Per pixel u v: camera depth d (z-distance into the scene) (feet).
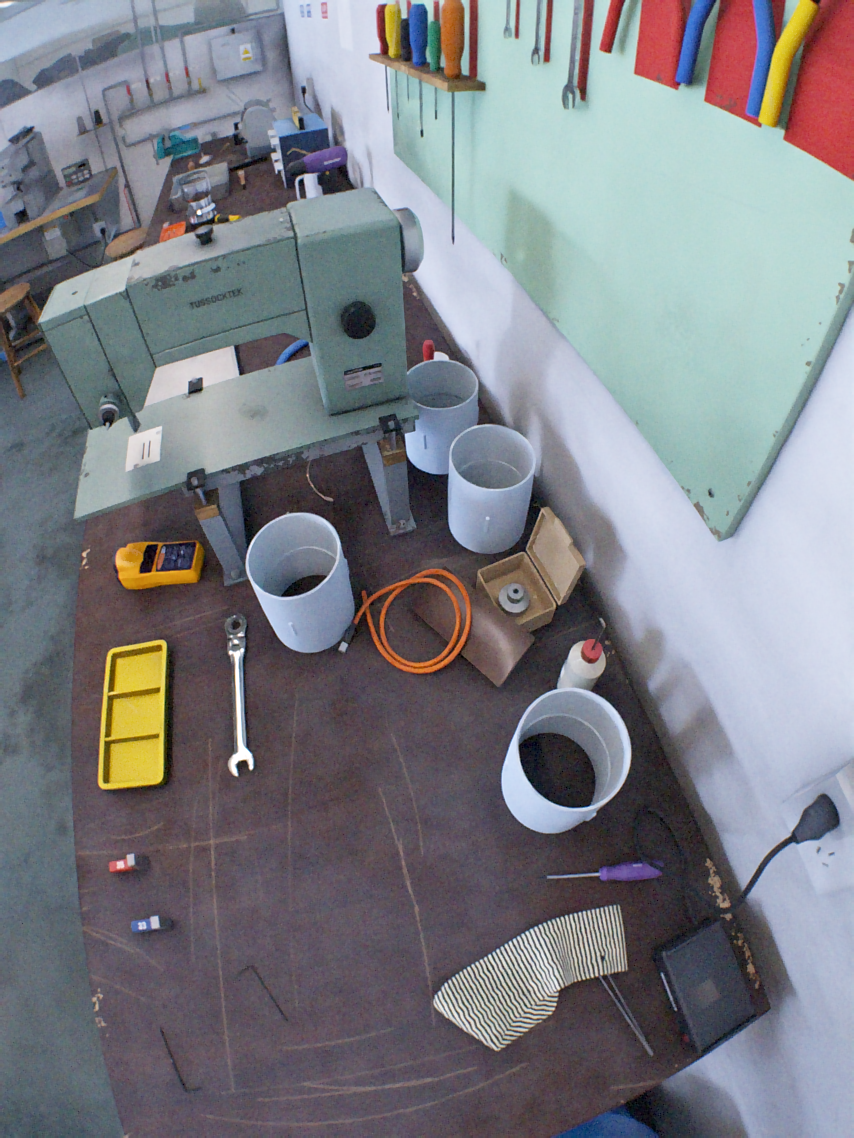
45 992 3.204
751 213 0.942
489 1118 1.210
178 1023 1.369
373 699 2.104
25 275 9.604
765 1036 1.412
